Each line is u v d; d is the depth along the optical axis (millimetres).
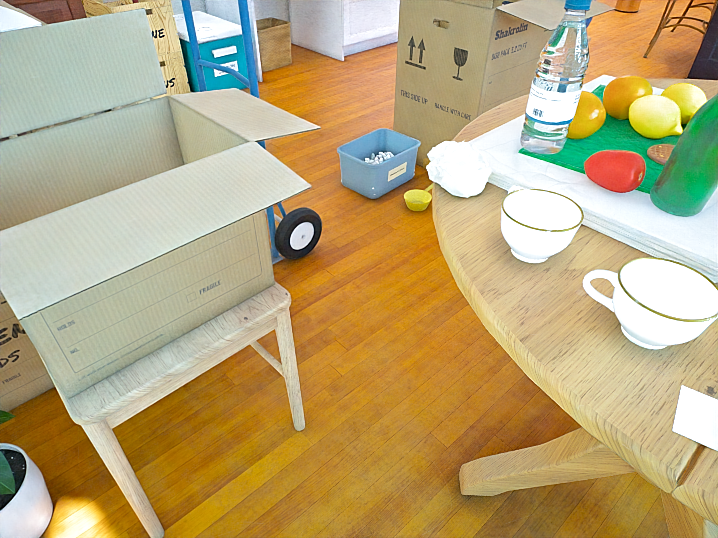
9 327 1204
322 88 3141
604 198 641
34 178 883
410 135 2303
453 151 678
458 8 1834
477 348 1473
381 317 1574
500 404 1322
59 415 1301
